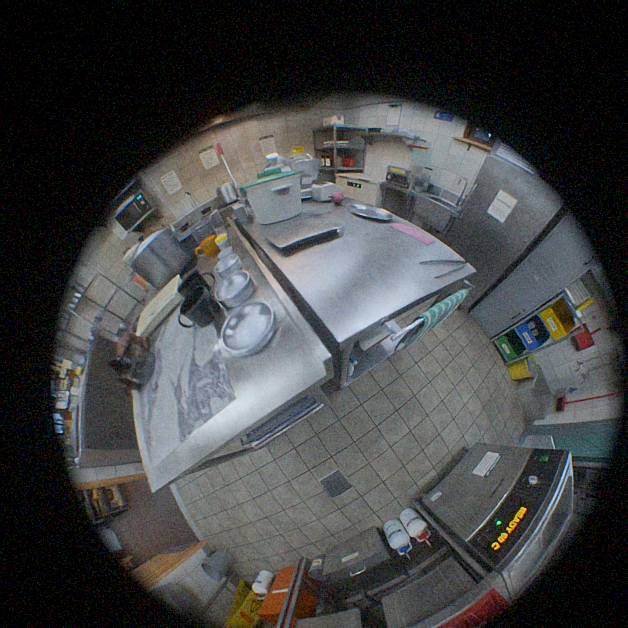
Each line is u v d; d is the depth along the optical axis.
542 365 0.871
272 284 0.251
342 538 0.811
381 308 0.307
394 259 0.360
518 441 0.929
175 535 0.648
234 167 0.616
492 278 0.751
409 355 1.187
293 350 0.283
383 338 1.013
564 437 0.640
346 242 0.385
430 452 0.983
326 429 1.050
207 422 0.247
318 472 0.969
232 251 0.354
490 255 0.642
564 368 0.590
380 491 0.921
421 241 0.402
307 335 0.218
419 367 1.160
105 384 0.386
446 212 0.695
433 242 0.408
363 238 0.394
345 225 0.426
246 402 0.258
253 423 0.251
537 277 0.447
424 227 1.313
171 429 0.238
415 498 0.888
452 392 1.100
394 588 0.489
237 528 0.799
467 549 0.322
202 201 0.793
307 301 0.315
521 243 0.366
